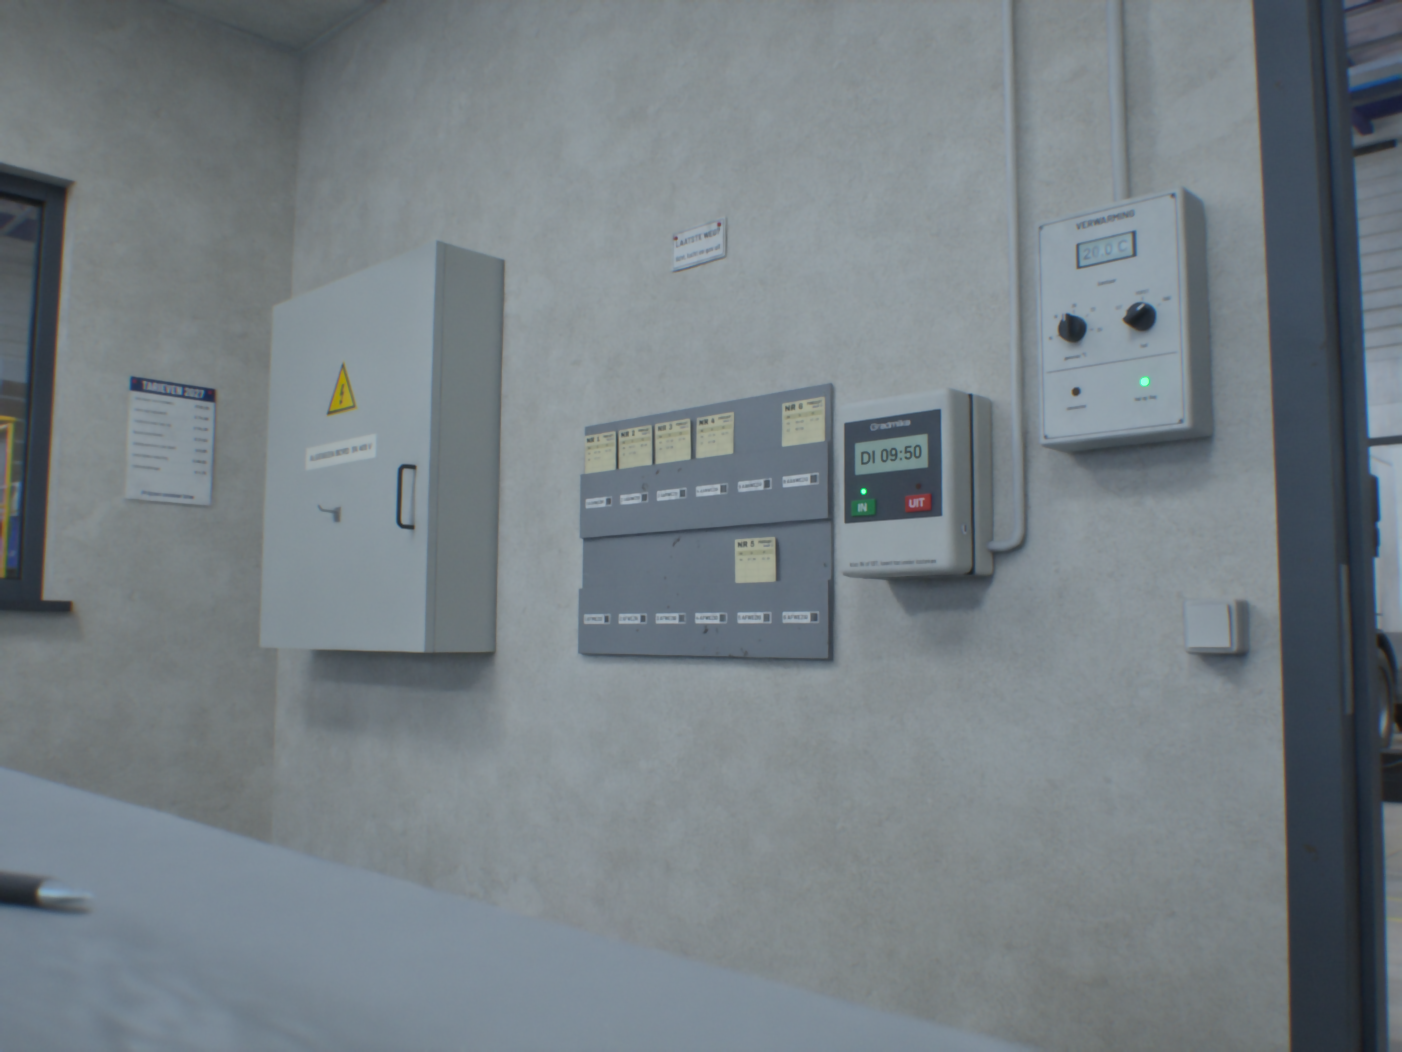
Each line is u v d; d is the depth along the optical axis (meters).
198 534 2.920
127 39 2.850
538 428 2.356
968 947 1.619
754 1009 0.271
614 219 2.239
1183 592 1.448
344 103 3.009
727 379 2.007
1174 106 1.495
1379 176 14.932
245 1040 0.246
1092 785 1.512
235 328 3.018
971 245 1.692
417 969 0.301
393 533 2.385
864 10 1.855
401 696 2.634
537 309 2.385
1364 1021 1.316
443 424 2.342
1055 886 1.537
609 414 2.211
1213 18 1.467
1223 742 1.402
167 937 0.328
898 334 1.770
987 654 1.631
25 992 0.275
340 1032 0.252
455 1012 0.267
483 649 2.381
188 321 2.930
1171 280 1.409
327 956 0.312
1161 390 1.409
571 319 2.308
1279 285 1.386
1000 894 1.591
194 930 0.337
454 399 2.364
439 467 2.329
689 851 1.994
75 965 0.298
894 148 1.798
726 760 1.951
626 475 2.142
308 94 3.153
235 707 2.964
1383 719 10.339
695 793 1.994
